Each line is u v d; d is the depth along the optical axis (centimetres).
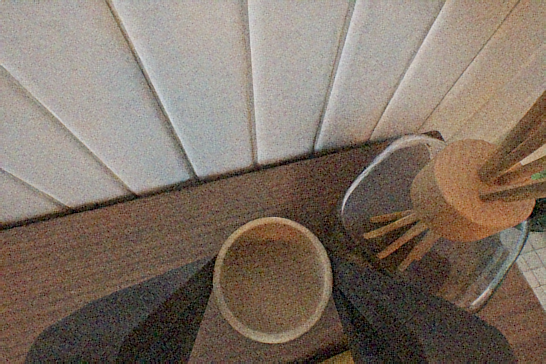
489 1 14.0
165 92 13.8
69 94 12.4
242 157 20.8
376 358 9.9
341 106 18.4
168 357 9.9
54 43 10.3
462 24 14.9
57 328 6.8
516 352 15.6
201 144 18.1
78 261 17.4
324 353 15.5
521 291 16.9
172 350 10.1
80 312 7.6
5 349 15.5
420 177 10.7
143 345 7.4
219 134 17.7
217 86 14.3
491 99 23.0
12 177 16.6
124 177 19.0
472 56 17.4
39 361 6.3
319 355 15.5
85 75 11.8
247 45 12.9
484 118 25.6
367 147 20.9
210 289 13.1
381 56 15.4
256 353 15.5
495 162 8.6
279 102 16.5
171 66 12.6
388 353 10.0
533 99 24.7
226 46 12.4
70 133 14.8
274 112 17.2
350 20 13.1
